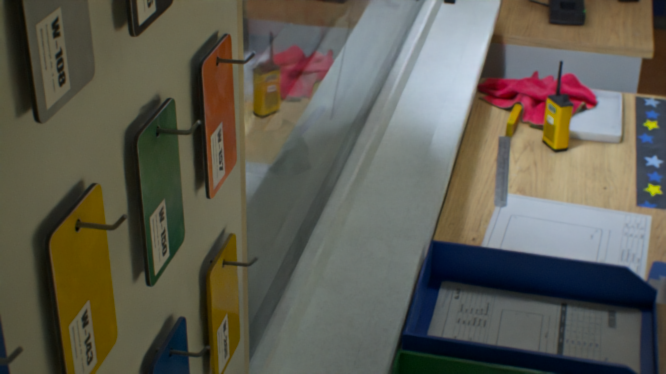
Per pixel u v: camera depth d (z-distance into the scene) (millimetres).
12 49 448
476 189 2316
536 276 1740
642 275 2040
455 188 2318
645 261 2082
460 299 1722
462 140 2517
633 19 3016
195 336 737
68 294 506
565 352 1609
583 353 1608
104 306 548
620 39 2884
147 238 596
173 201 630
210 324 739
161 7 573
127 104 573
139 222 611
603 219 2215
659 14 5188
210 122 680
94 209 525
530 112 2633
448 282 1764
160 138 600
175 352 660
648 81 4699
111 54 546
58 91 468
